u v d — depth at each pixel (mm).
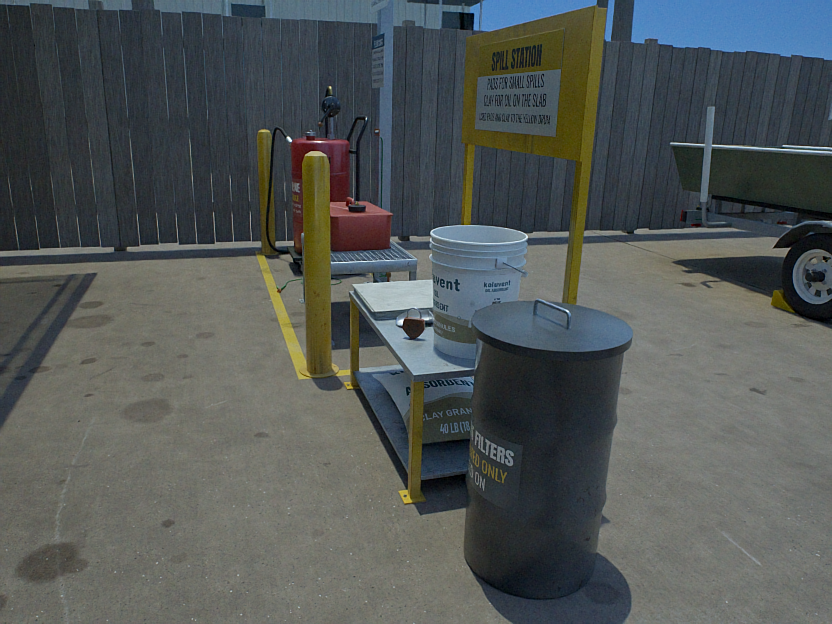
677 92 6155
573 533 1530
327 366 2870
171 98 4884
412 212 5721
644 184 6346
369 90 5300
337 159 4395
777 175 4293
